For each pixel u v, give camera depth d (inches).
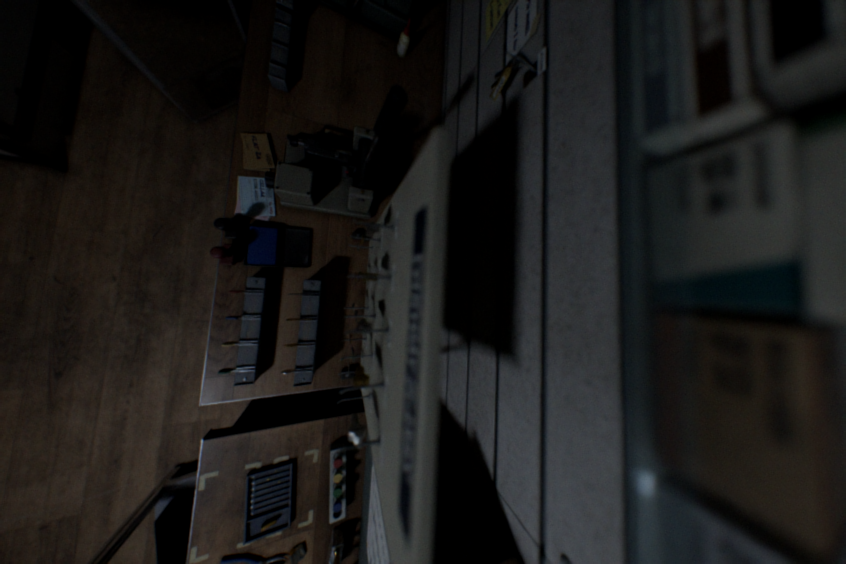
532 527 12.33
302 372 19.54
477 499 16.94
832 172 3.60
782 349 3.88
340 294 23.95
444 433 22.75
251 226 20.71
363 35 26.51
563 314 11.59
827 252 3.53
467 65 24.12
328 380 23.04
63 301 38.82
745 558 4.00
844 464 4.15
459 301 21.82
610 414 9.30
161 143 44.91
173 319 44.21
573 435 10.64
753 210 4.24
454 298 22.82
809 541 3.49
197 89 43.00
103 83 42.15
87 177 40.71
